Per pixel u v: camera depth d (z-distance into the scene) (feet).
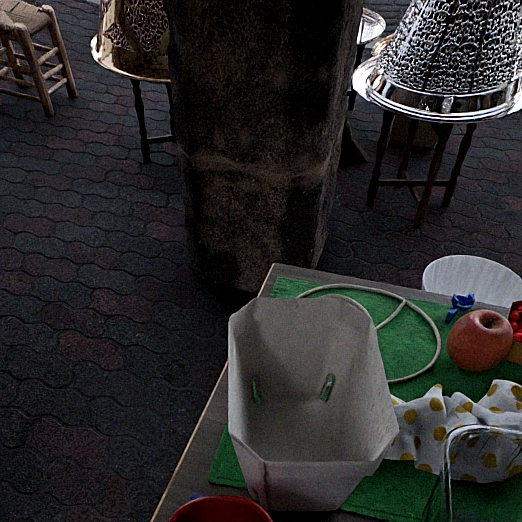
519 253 6.015
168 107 8.411
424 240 6.134
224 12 3.614
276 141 4.175
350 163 7.294
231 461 1.533
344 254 5.934
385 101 5.221
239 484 1.484
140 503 3.928
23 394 4.578
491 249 6.049
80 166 7.163
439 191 6.860
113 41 5.760
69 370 4.766
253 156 4.334
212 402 1.687
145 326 5.150
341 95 4.469
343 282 2.080
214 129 4.246
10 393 4.585
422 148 7.632
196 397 4.589
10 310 5.264
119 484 4.028
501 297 4.472
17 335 5.040
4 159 7.246
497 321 1.665
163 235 6.120
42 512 3.873
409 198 6.729
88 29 10.383
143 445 4.266
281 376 1.639
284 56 3.678
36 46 8.201
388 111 5.083
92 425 4.380
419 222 6.227
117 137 7.714
